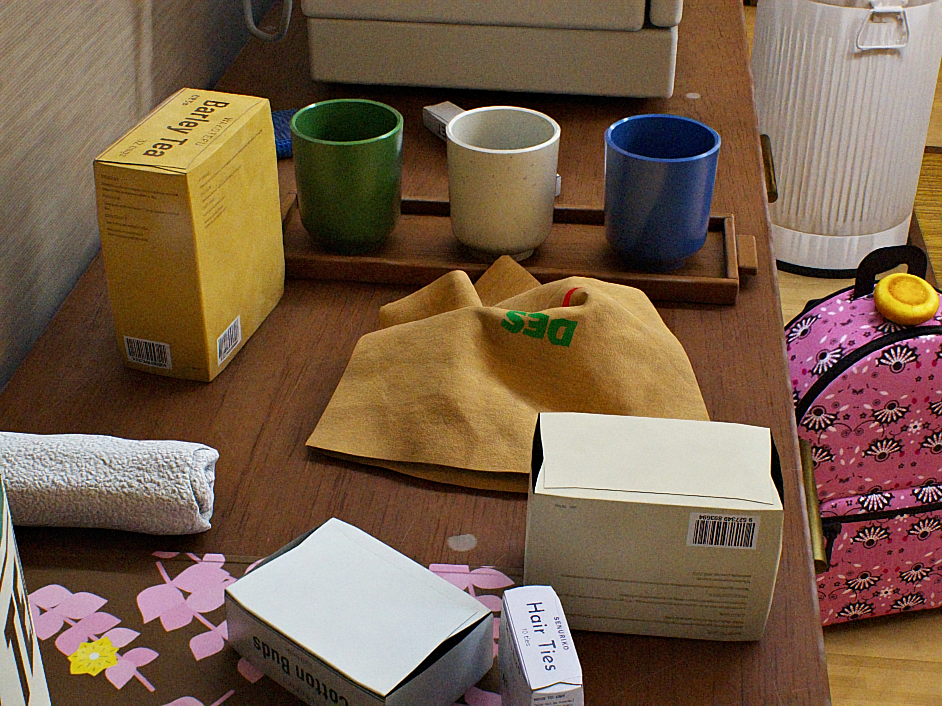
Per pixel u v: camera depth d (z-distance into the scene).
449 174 0.896
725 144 1.086
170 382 0.809
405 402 0.750
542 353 0.756
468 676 0.603
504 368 0.762
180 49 1.119
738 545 0.606
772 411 0.788
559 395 0.761
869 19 2.374
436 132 1.094
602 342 0.755
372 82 1.144
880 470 1.720
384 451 0.739
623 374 0.761
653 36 1.098
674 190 0.863
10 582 0.233
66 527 0.701
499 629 0.584
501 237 0.893
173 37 1.100
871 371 1.643
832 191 2.543
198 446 0.691
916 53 2.427
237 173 0.793
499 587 0.663
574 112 1.136
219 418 0.780
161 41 1.073
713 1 1.362
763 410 0.789
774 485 0.611
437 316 0.775
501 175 0.869
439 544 0.692
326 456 0.751
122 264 0.779
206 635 0.636
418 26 1.115
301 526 0.703
